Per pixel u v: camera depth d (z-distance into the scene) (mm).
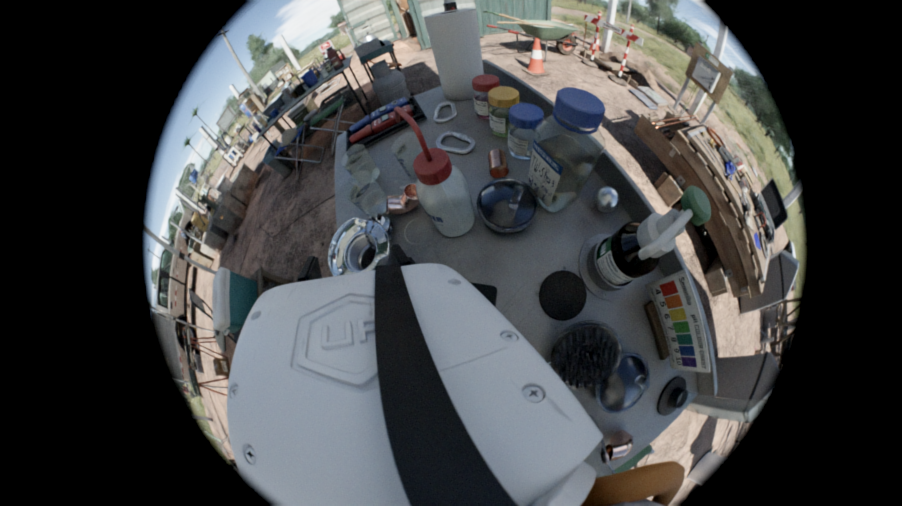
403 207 309
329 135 1822
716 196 603
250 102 1853
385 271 82
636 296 239
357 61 3204
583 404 196
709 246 863
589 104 150
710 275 776
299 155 1777
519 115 265
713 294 762
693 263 896
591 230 283
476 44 308
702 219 87
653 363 195
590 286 252
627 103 1530
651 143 1003
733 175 511
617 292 243
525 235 293
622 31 1045
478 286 122
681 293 162
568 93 159
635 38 979
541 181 262
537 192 289
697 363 123
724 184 520
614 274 209
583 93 158
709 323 713
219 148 2290
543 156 224
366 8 2166
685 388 153
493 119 334
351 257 228
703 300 788
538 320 249
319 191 1478
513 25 2559
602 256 226
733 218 502
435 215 240
